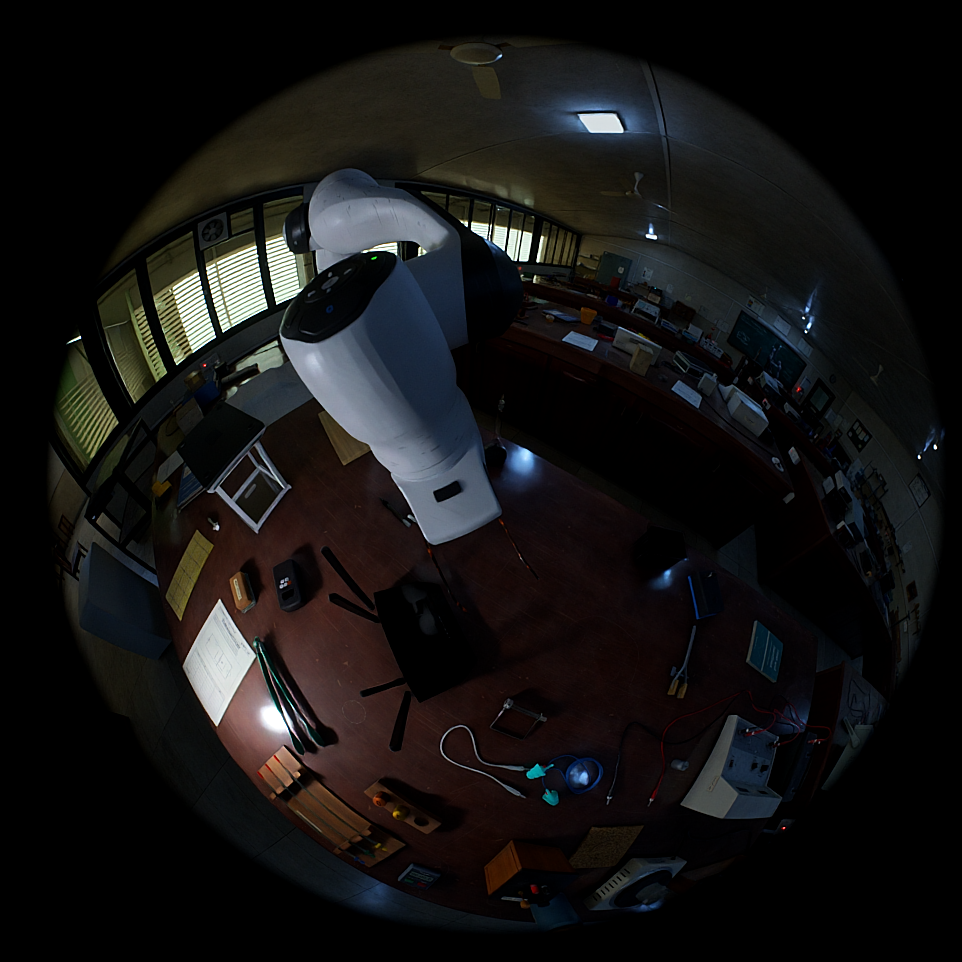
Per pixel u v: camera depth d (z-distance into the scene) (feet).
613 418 5.231
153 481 1.545
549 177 5.691
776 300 8.923
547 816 0.673
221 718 0.570
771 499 3.648
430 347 0.385
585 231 16.959
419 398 0.423
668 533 1.790
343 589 1.559
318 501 1.959
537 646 1.502
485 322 0.590
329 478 2.121
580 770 0.924
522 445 6.901
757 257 5.063
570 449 6.505
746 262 6.794
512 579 1.787
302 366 0.294
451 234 0.511
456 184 6.334
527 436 7.152
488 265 0.477
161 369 3.231
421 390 0.415
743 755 0.579
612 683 1.339
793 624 1.440
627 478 6.005
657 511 6.040
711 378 4.360
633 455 5.498
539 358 5.288
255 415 2.579
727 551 5.427
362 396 0.358
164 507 1.426
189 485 1.642
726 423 3.973
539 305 6.803
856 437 7.426
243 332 4.642
